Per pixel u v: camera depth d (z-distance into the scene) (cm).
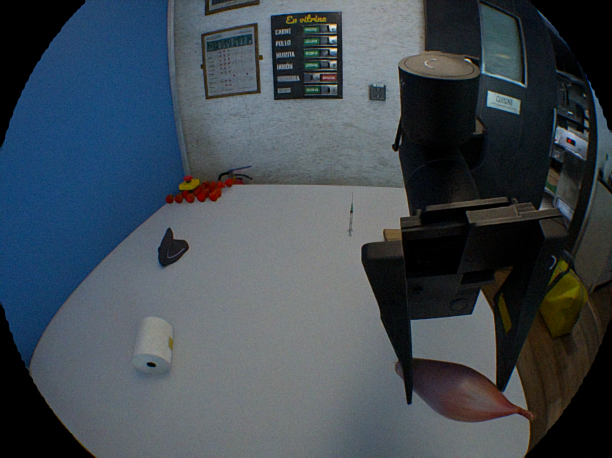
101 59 47.4
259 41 109.0
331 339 42.1
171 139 94.7
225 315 46.9
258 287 54.1
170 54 80.0
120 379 31.4
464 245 12.0
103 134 57.8
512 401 25.2
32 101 25.4
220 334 42.8
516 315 11.4
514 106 99.5
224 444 25.3
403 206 87.2
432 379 13.9
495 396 10.8
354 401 31.7
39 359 25.9
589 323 85.2
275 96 122.7
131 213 74.9
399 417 28.5
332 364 37.6
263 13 100.6
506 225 10.1
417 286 16.3
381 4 91.6
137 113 71.5
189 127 137.1
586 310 97.0
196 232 74.8
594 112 76.8
